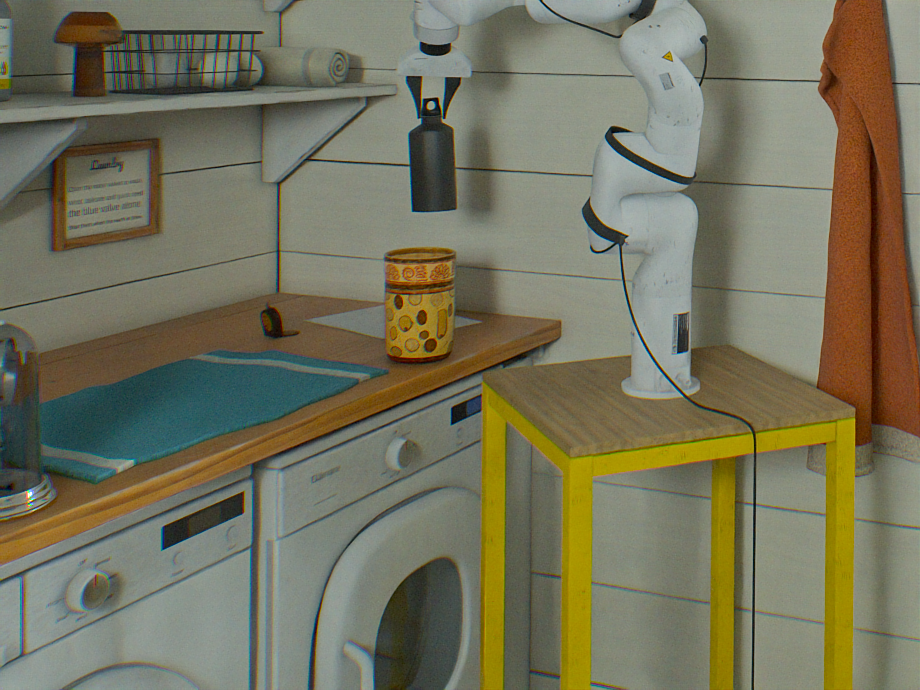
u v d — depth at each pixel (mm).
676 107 2098
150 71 2477
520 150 2767
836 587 2109
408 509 2282
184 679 1853
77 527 1663
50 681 1688
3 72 2154
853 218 2377
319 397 2138
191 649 1900
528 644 2748
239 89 2524
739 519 2595
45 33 2430
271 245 2963
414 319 2357
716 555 2492
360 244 2905
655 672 2659
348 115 2848
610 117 2694
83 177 2500
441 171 2410
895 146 2412
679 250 2180
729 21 2603
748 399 2162
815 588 2541
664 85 2075
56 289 2458
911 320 2398
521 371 2320
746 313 2592
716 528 2493
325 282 2939
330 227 2933
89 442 1900
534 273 2756
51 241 2447
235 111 2858
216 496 1936
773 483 2571
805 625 2549
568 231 2726
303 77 2709
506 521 2668
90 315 2527
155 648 1841
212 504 1928
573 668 1916
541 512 2748
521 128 2766
